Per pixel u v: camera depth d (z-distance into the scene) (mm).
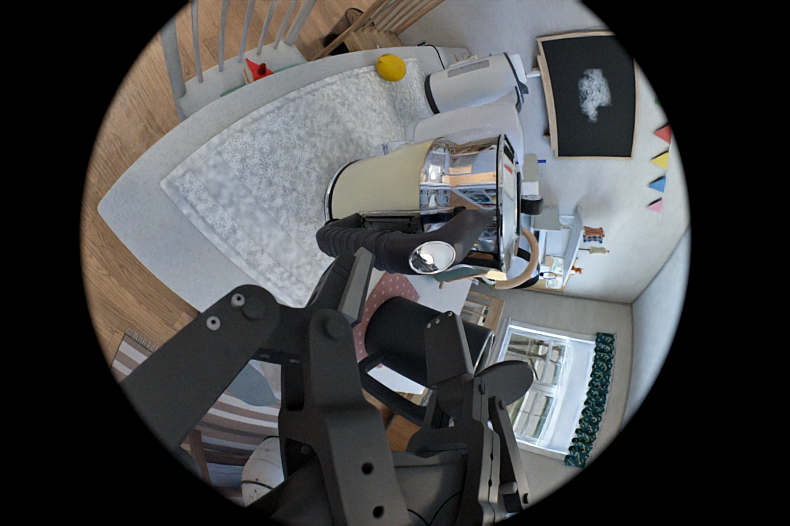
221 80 283
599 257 1175
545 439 873
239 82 319
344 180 227
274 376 435
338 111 251
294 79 195
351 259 74
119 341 258
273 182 198
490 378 190
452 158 142
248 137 168
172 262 122
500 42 654
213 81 269
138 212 92
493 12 529
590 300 1530
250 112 166
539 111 833
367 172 199
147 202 99
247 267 183
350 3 908
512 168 119
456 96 382
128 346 288
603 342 1109
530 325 1825
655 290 714
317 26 792
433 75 396
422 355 251
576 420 846
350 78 256
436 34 791
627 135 507
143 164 90
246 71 297
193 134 124
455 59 614
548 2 317
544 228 1169
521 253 472
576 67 491
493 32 627
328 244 145
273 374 442
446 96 394
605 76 405
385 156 195
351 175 220
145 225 99
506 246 124
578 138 765
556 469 557
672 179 365
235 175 165
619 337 1028
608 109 513
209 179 144
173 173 115
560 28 394
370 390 216
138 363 305
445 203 141
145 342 360
